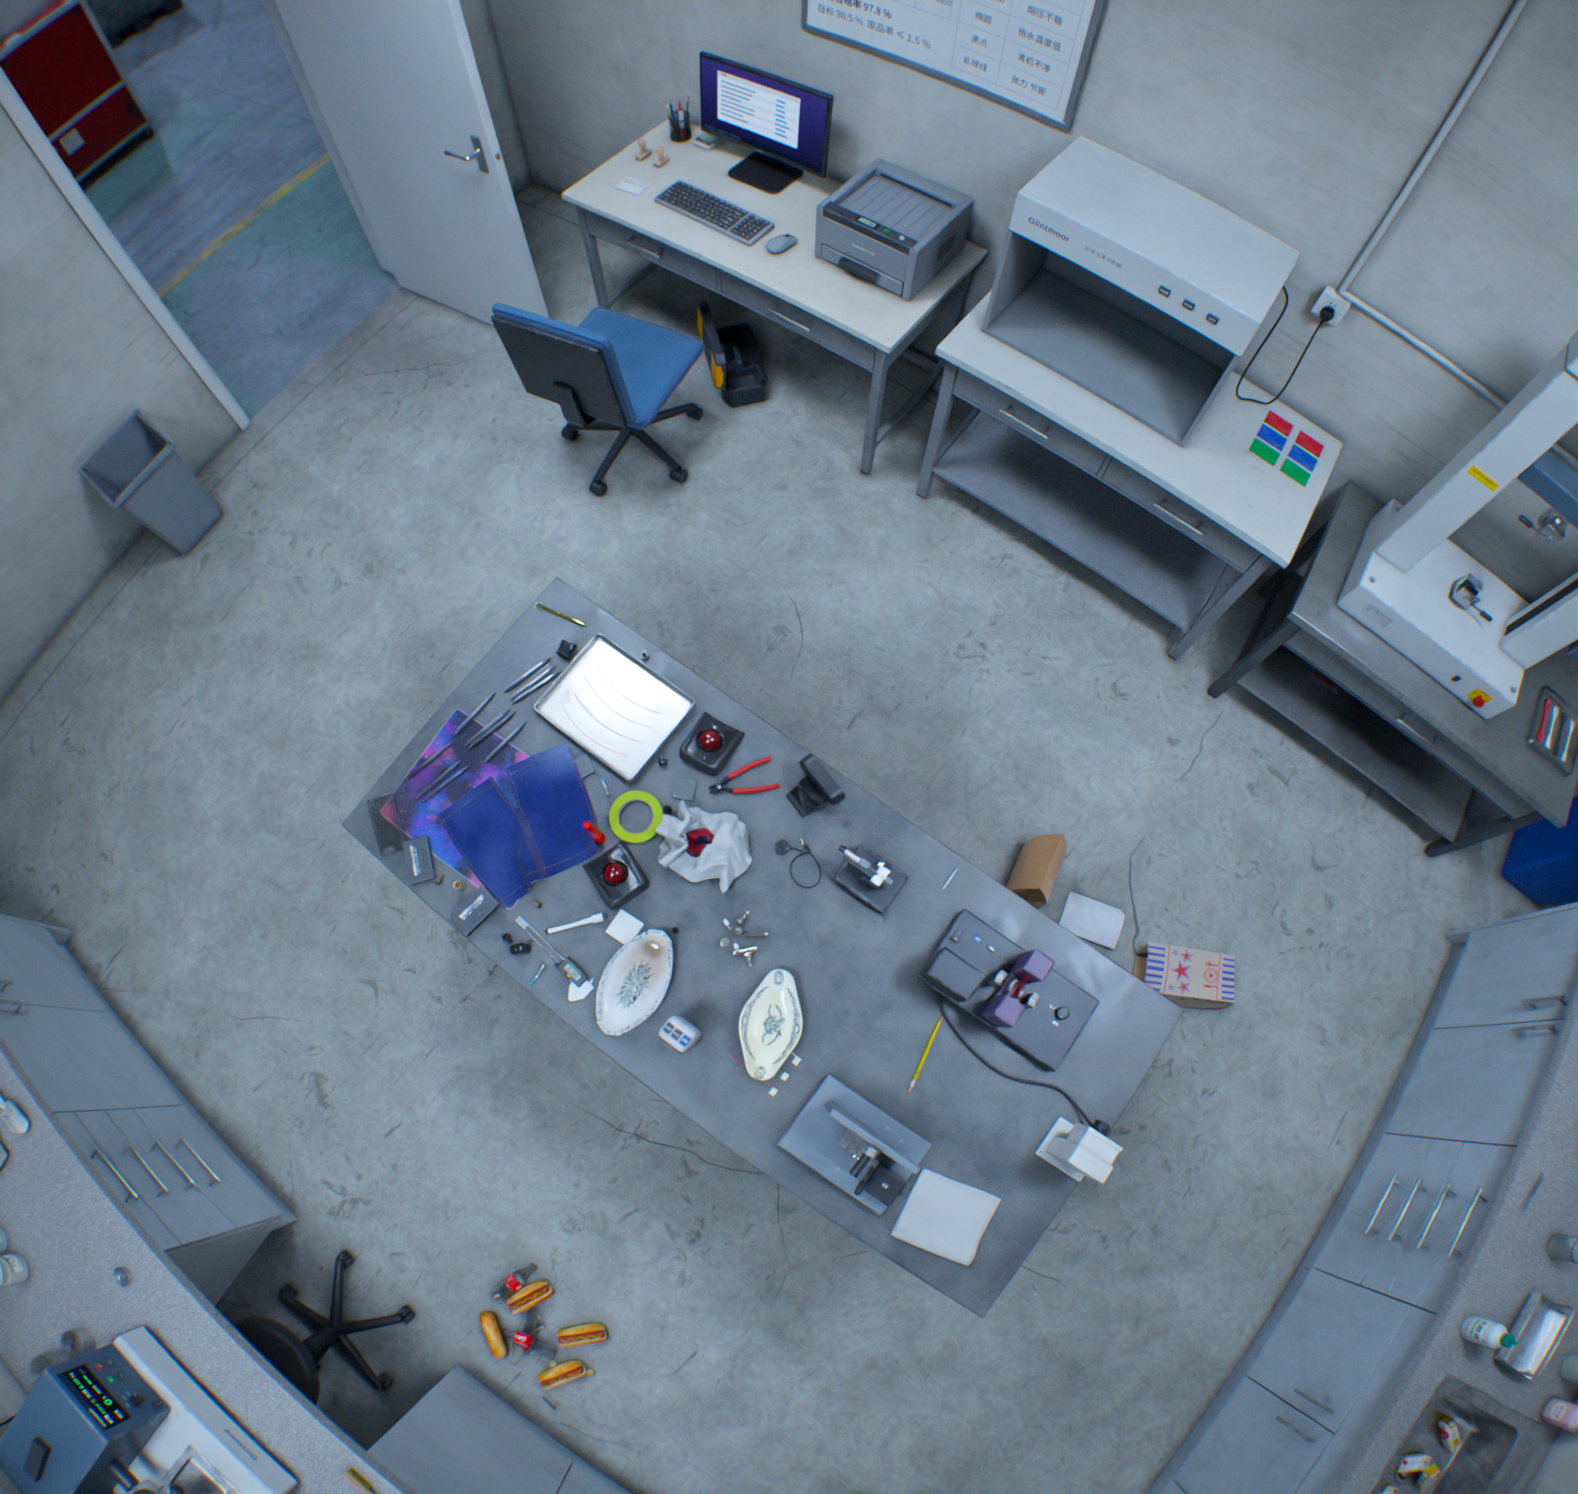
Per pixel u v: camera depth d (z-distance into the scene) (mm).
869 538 3133
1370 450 2340
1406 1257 1819
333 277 3642
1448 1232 1737
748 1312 2280
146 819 2751
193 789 2793
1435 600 2169
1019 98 2119
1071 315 2481
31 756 2823
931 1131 1699
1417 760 2678
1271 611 2875
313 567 3092
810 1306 2288
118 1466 1146
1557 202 1377
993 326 2454
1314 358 2231
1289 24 1490
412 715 2894
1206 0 1566
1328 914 2680
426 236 3107
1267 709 2928
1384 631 2244
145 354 2695
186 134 4228
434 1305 2254
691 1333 2255
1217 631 3029
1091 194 1978
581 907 1850
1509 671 2099
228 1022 2526
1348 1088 2480
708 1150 2446
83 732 2860
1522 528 2127
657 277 3586
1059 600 3059
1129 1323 2251
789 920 1846
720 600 3044
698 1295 2296
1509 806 2258
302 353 3473
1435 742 2309
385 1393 2143
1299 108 1656
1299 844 2763
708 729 1955
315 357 3462
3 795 2766
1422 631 2138
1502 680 2088
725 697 2013
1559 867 2411
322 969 2599
